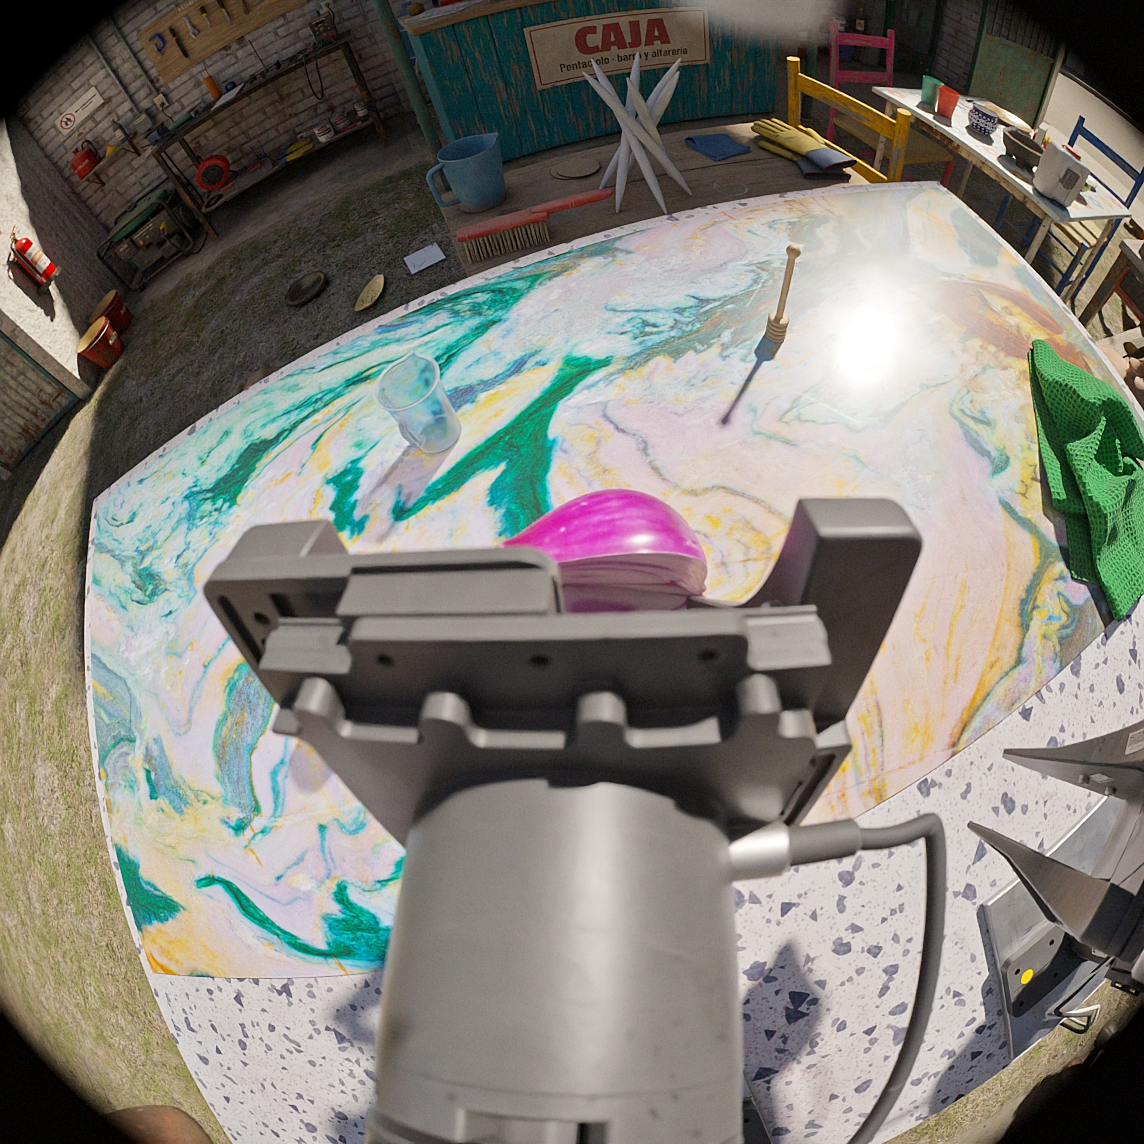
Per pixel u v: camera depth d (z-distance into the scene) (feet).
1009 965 0.722
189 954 1.065
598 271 1.662
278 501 1.535
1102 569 1.018
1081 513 1.086
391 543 1.415
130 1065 2.969
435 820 0.239
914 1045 0.202
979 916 0.847
